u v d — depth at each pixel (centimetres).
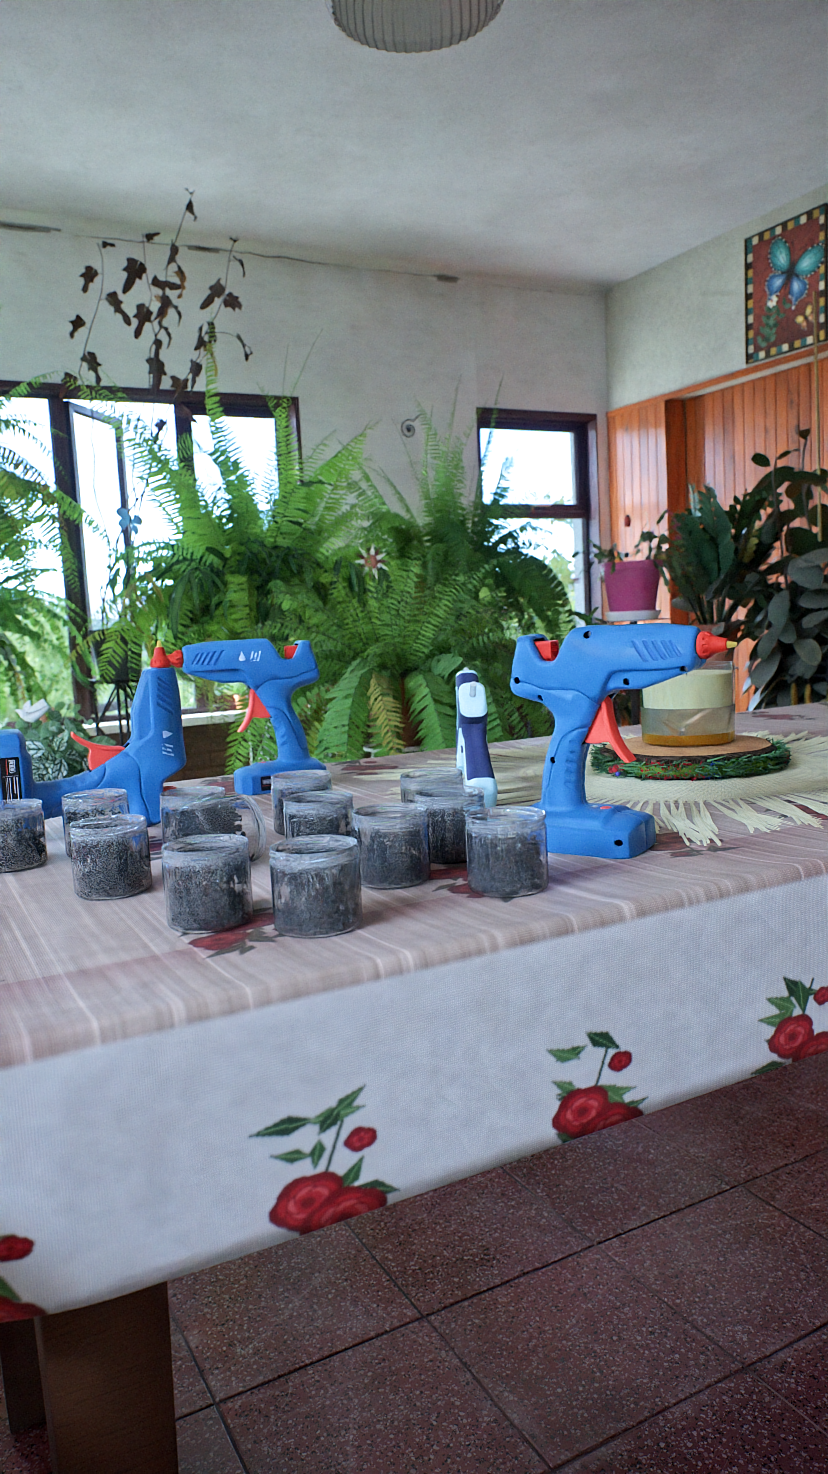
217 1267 156.4
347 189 408.2
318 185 403.0
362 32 162.9
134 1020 55.8
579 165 397.4
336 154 377.0
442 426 514.9
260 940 69.6
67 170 378.4
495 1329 139.6
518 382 534.2
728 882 76.4
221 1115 58.3
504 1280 149.8
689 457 528.4
